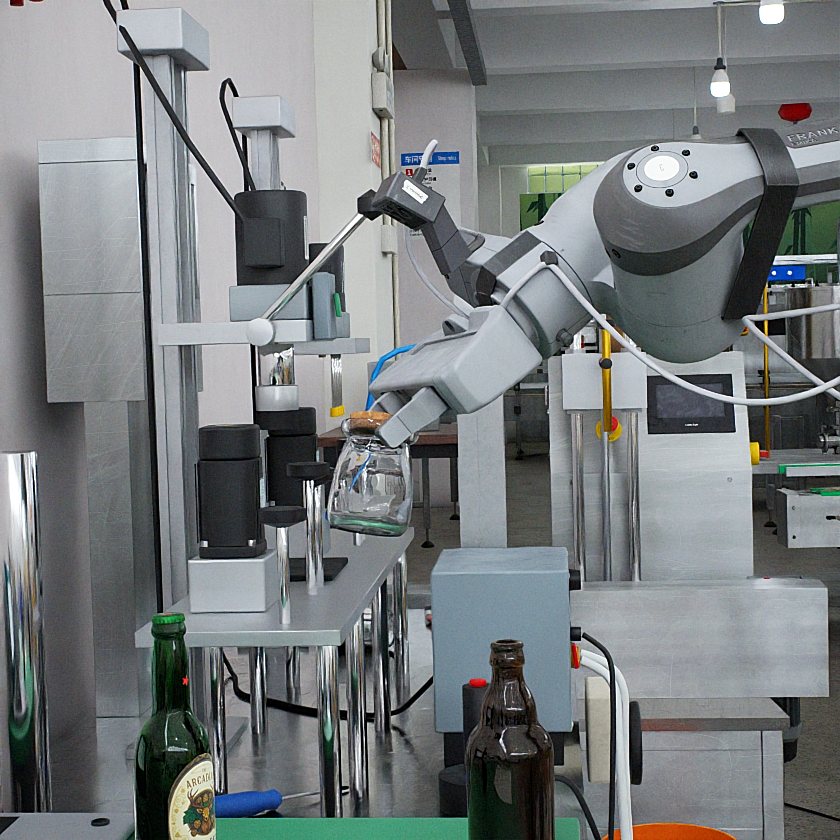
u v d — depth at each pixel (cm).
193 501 194.8
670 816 323.7
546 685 178.1
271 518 148.0
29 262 210.1
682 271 106.5
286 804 166.8
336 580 177.0
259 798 162.5
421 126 1110.0
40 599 150.4
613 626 325.3
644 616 324.6
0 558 148.6
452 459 1042.7
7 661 148.9
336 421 482.5
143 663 210.9
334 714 150.0
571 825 131.7
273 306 172.7
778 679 322.9
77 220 199.3
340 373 252.6
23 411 206.4
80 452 230.9
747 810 322.2
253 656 197.3
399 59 1124.7
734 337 114.4
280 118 249.0
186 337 175.5
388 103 486.5
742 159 105.8
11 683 149.0
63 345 200.3
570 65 1116.1
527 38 1116.0
